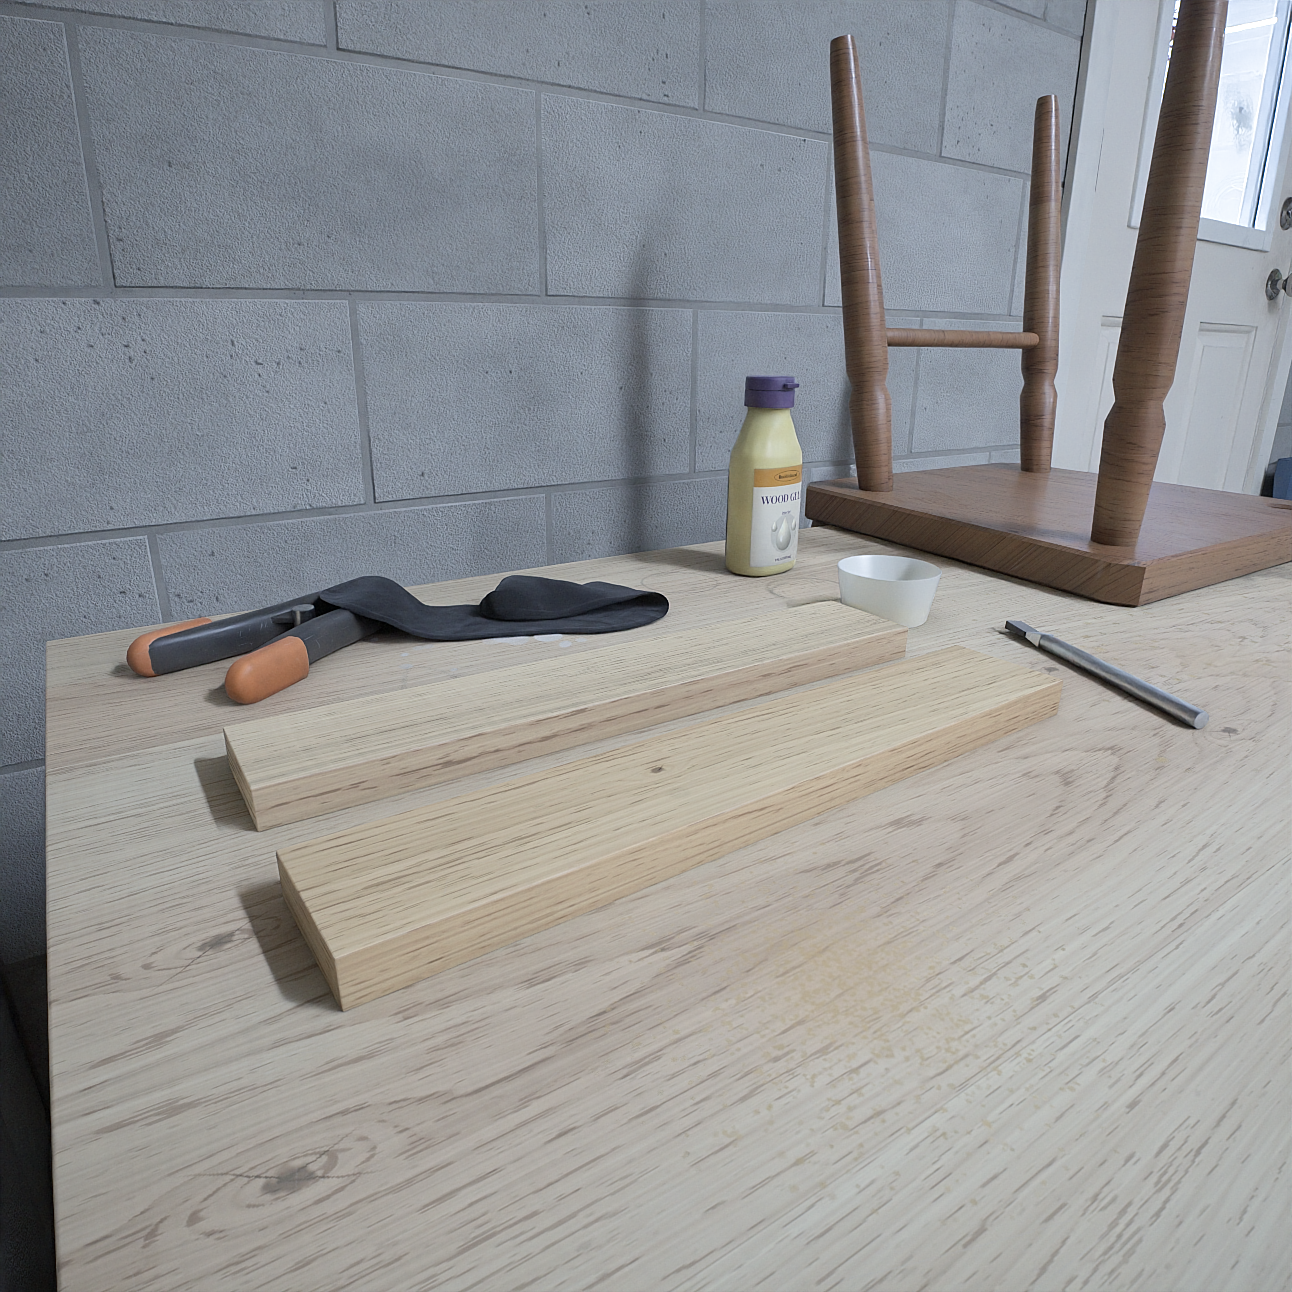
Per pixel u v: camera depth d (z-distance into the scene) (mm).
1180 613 602
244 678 429
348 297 815
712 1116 208
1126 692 464
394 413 869
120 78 670
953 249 1235
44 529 731
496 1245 177
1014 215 1287
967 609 605
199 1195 186
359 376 842
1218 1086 216
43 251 675
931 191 1180
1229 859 313
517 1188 190
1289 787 365
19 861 793
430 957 251
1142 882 300
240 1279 169
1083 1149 199
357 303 820
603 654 458
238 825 330
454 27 793
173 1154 195
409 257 833
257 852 313
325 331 811
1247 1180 190
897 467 1300
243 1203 184
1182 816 342
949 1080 219
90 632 774
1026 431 1000
